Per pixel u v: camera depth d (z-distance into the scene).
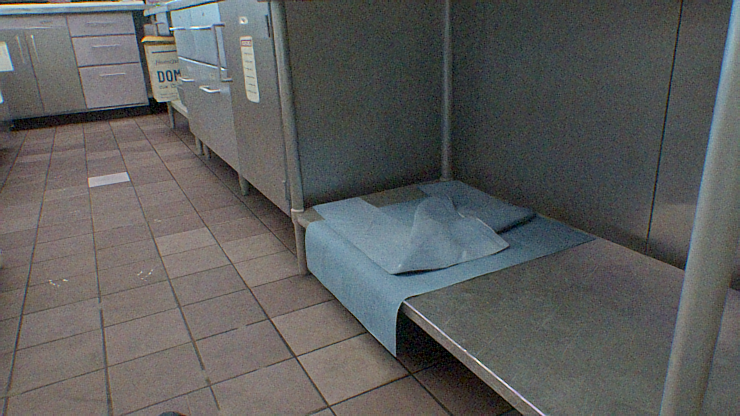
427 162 1.892
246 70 1.797
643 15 1.168
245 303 1.547
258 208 2.331
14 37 4.207
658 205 1.230
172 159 3.251
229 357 1.301
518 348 0.916
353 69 1.654
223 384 1.204
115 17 4.518
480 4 1.622
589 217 1.417
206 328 1.431
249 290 1.625
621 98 1.259
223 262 1.820
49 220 2.303
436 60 1.788
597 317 0.995
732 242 0.486
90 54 4.508
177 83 3.822
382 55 1.687
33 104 4.396
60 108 4.496
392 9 1.658
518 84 1.550
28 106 4.384
